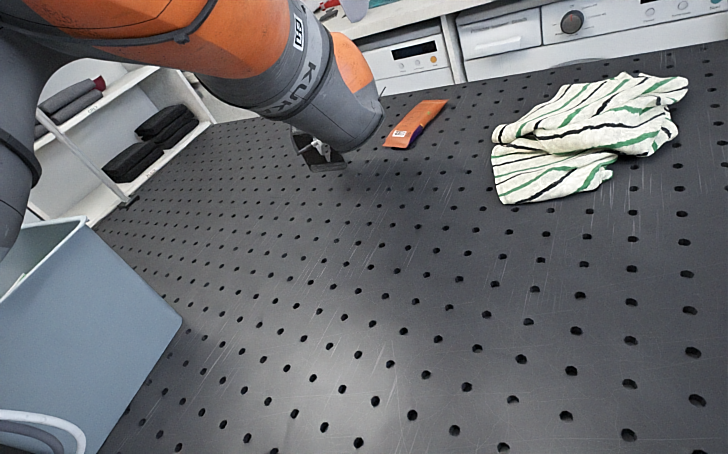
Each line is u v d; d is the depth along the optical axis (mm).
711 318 391
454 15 1075
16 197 202
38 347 504
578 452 355
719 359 364
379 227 699
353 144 578
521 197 595
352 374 504
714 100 606
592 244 505
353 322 566
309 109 458
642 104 563
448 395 437
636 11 862
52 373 519
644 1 843
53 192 1560
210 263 832
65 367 534
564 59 1004
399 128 889
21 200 209
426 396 446
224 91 352
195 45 229
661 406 356
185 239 957
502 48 1025
